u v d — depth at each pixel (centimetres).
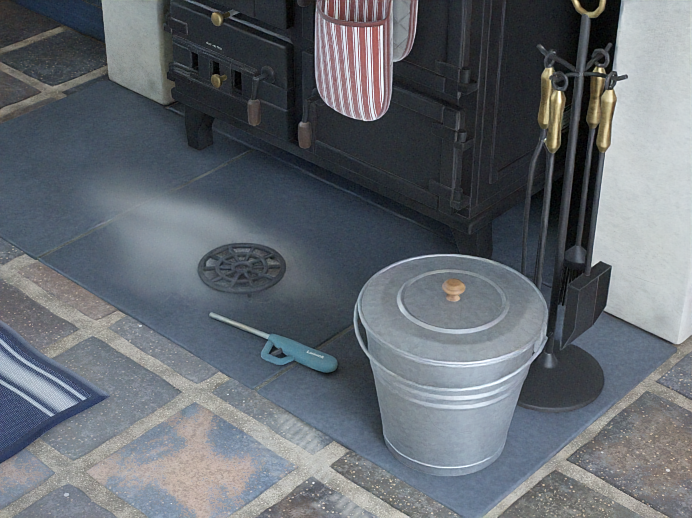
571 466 212.1
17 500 204.7
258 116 259.4
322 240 263.3
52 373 228.4
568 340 219.1
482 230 246.2
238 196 276.5
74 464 211.4
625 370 230.9
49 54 331.6
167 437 216.5
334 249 260.7
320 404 222.7
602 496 206.3
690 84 213.6
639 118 222.7
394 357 196.6
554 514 203.1
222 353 233.6
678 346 237.8
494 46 227.4
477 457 207.7
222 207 272.9
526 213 213.8
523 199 251.9
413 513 202.9
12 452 212.2
